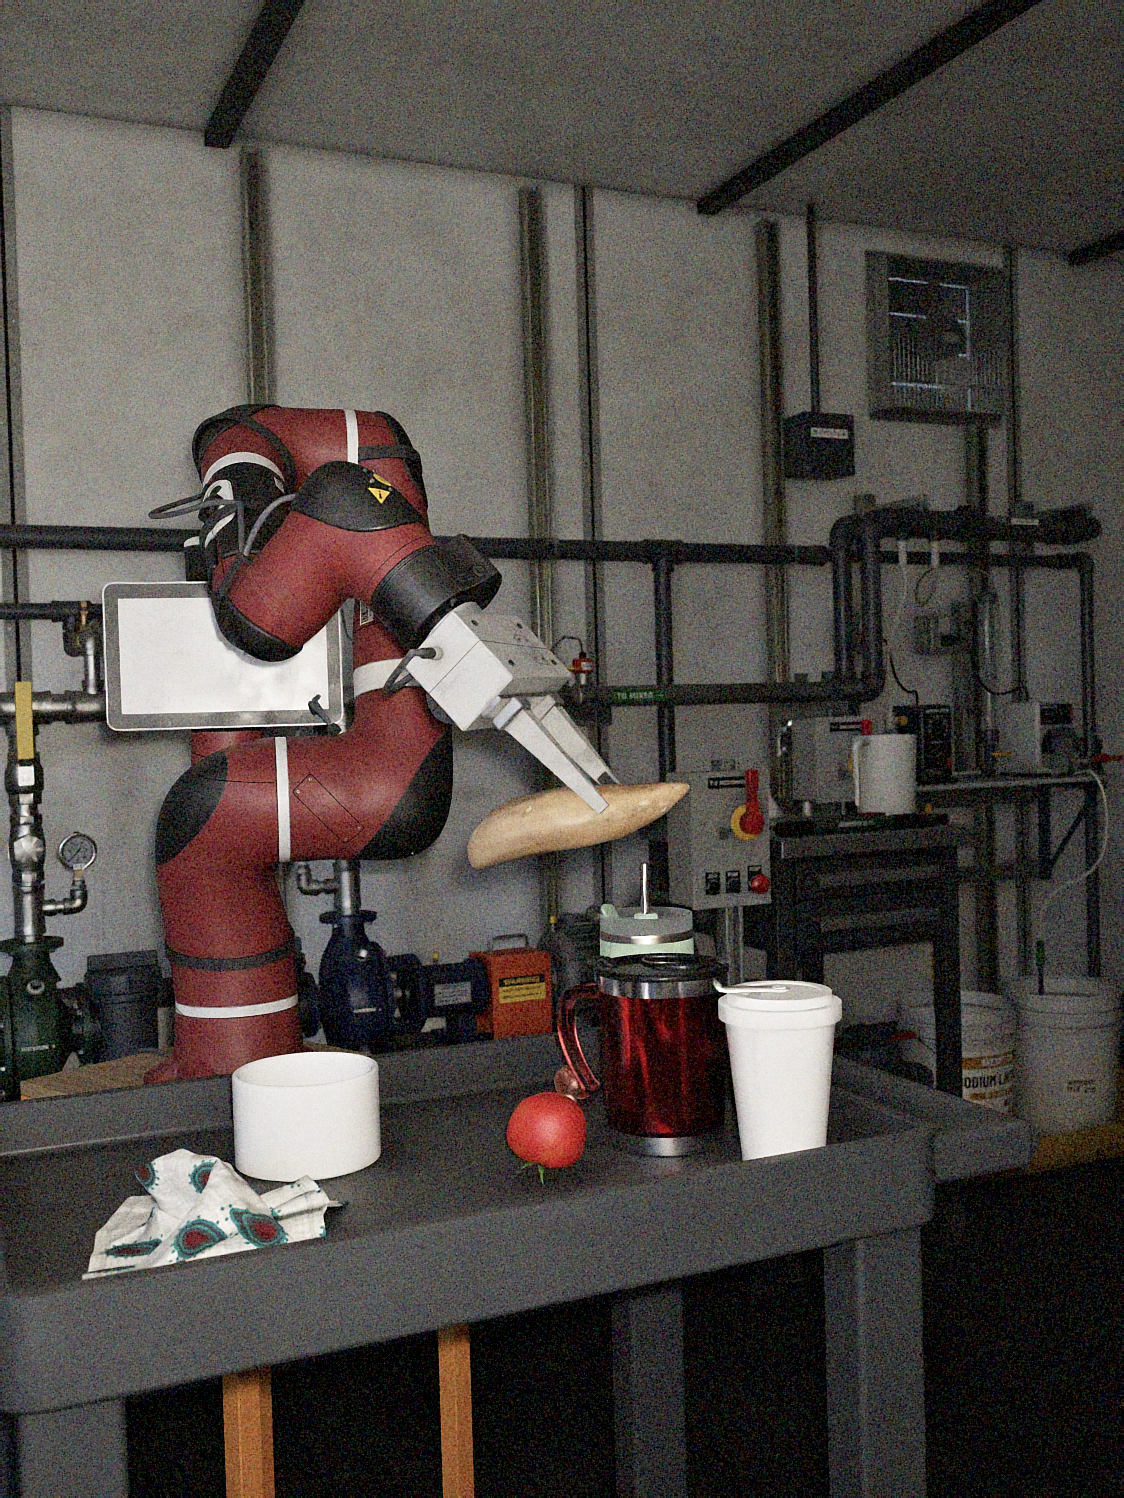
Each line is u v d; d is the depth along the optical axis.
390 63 2.770
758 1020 1.063
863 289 3.777
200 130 3.056
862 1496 1.055
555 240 3.409
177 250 3.046
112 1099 1.243
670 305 3.539
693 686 3.283
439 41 2.686
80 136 2.963
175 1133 1.263
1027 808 4.020
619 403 3.483
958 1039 3.051
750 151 3.257
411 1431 2.314
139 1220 1.042
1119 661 4.161
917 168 3.389
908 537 3.535
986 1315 2.690
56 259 2.946
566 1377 2.487
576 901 3.448
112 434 2.995
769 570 3.641
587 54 2.756
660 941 1.307
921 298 3.780
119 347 2.999
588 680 3.171
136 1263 0.958
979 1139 1.099
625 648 3.496
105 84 2.825
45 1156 1.211
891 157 3.317
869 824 2.934
